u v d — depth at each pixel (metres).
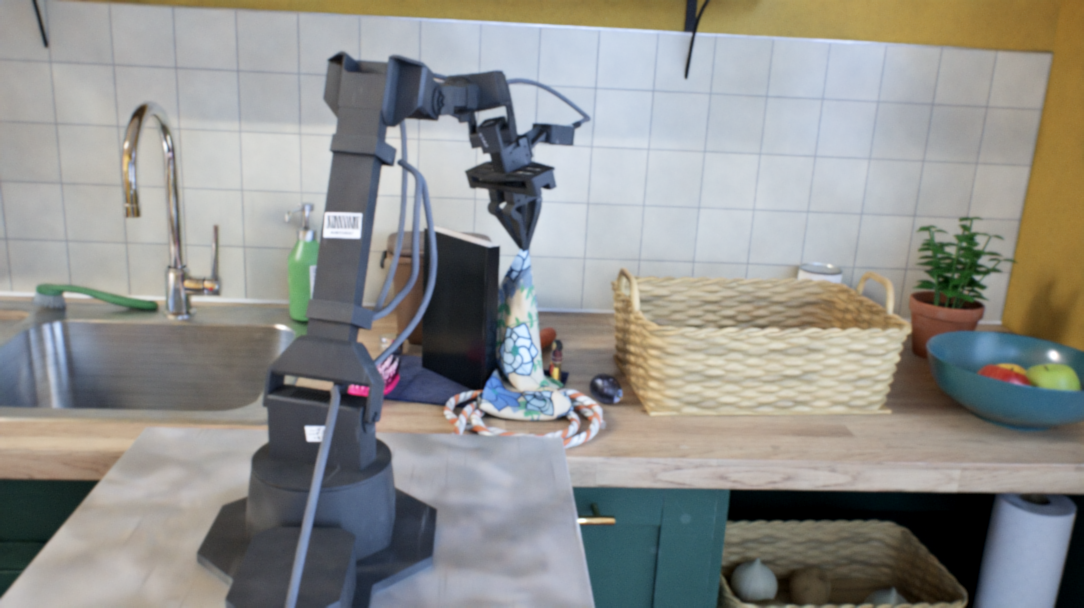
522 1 1.583
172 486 0.952
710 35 1.610
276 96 1.590
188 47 1.558
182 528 0.876
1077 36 1.599
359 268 0.831
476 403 1.247
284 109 1.596
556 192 1.668
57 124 1.578
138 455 1.014
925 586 1.512
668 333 1.231
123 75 1.563
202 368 1.567
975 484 1.191
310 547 0.755
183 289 1.567
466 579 0.819
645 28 1.609
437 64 1.593
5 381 1.414
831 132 1.672
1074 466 1.194
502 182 1.238
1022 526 1.421
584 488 1.200
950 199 1.722
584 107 1.630
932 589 1.494
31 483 1.146
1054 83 1.658
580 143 1.647
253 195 1.633
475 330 1.295
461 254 1.291
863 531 1.611
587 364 1.462
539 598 0.797
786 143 1.672
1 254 1.632
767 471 1.166
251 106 1.591
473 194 1.659
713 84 1.634
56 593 0.770
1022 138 1.699
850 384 1.299
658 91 1.631
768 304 1.520
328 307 0.830
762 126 1.661
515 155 1.220
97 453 1.099
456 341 1.330
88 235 1.633
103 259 1.646
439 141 1.629
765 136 1.666
